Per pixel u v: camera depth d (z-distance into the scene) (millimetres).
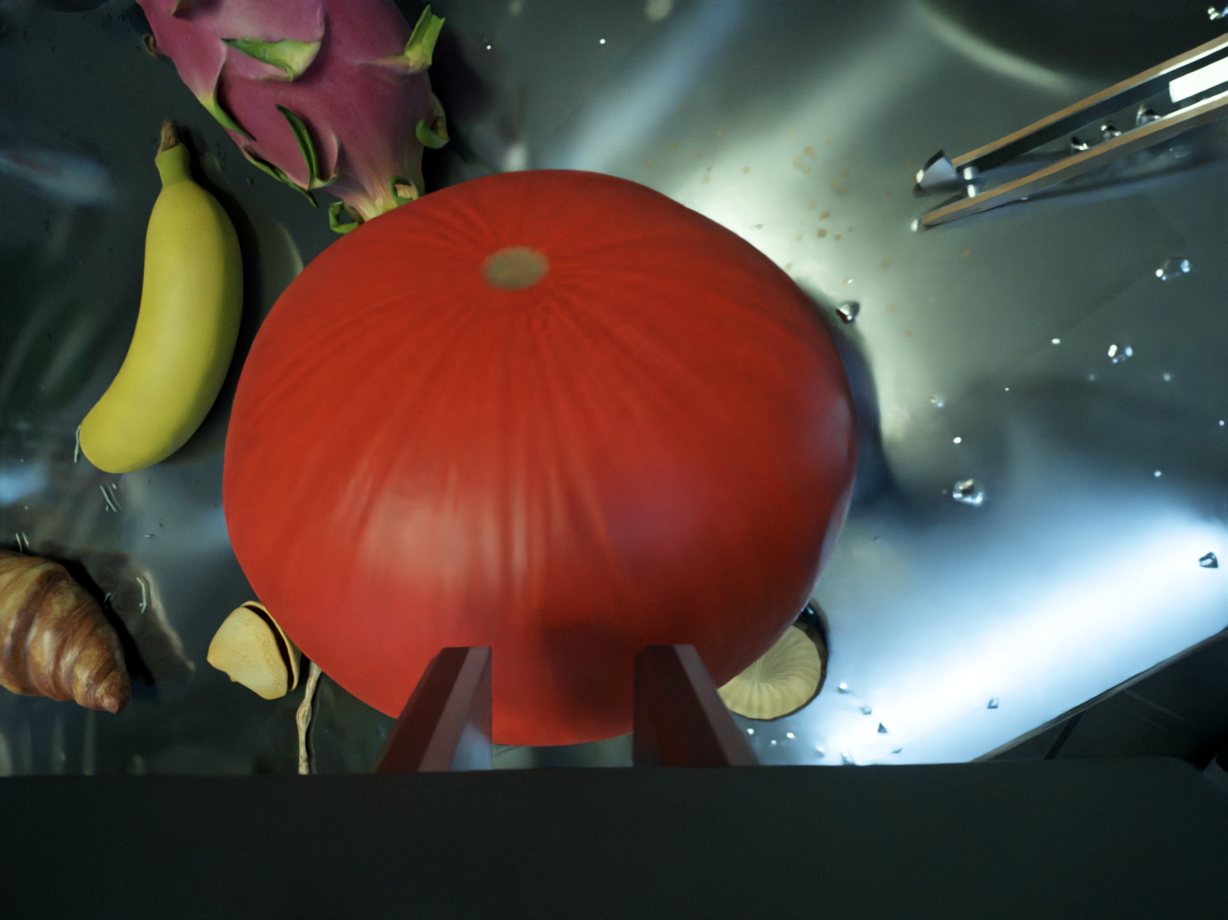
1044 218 223
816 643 248
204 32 223
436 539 139
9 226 378
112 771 402
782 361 160
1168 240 213
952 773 54
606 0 260
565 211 172
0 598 361
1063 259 222
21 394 390
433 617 141
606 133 266
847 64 236
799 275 249
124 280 354
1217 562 218
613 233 167
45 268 372
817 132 242
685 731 85
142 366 306
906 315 239
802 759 269
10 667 358
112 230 353
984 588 241
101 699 361
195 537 359
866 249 241
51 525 394
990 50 222
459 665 107
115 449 324
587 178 188
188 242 299
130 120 341
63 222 364
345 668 154
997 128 224
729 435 146
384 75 242
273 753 358
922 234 235
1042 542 234
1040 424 230
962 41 224
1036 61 218
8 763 433
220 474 348
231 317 314
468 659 109
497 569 138
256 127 242
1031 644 239
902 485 246
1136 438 222
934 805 50
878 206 238
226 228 311
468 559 138
